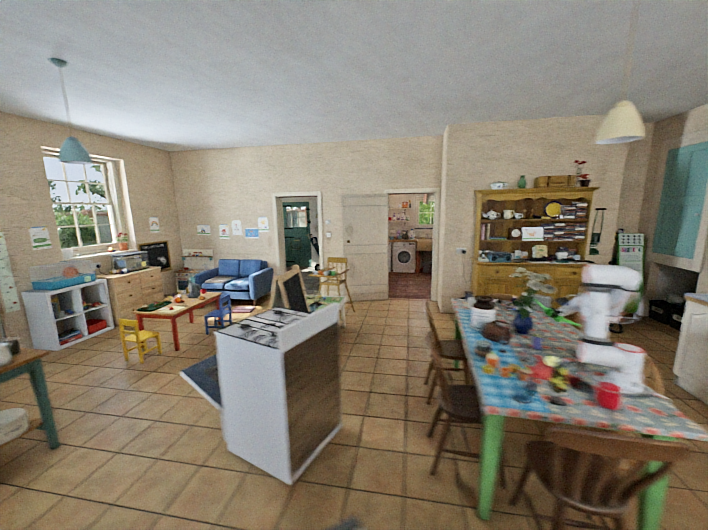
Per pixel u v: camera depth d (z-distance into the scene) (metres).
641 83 3.128
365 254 5.616
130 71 2.672
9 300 3.734
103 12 1.884
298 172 5.762
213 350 3.842
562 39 2.278
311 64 2.601
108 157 4.921
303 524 1.691
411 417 2.543
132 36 2.145
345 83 3.003
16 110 3.614
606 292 1.603
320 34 2.159
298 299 3.258
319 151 5.618
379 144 5.402
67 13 1.888
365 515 1.735
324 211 5.809
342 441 2.292
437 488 1.894
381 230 5.568
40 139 4.017
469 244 4.796
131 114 3.831
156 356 3.703
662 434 1.317
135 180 5.410
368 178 5.546
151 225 5.759
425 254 8.659
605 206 4.359
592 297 1.638
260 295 5.640
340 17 1.973
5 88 2.984
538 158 4.402
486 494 1.667
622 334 4.106
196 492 1.895
